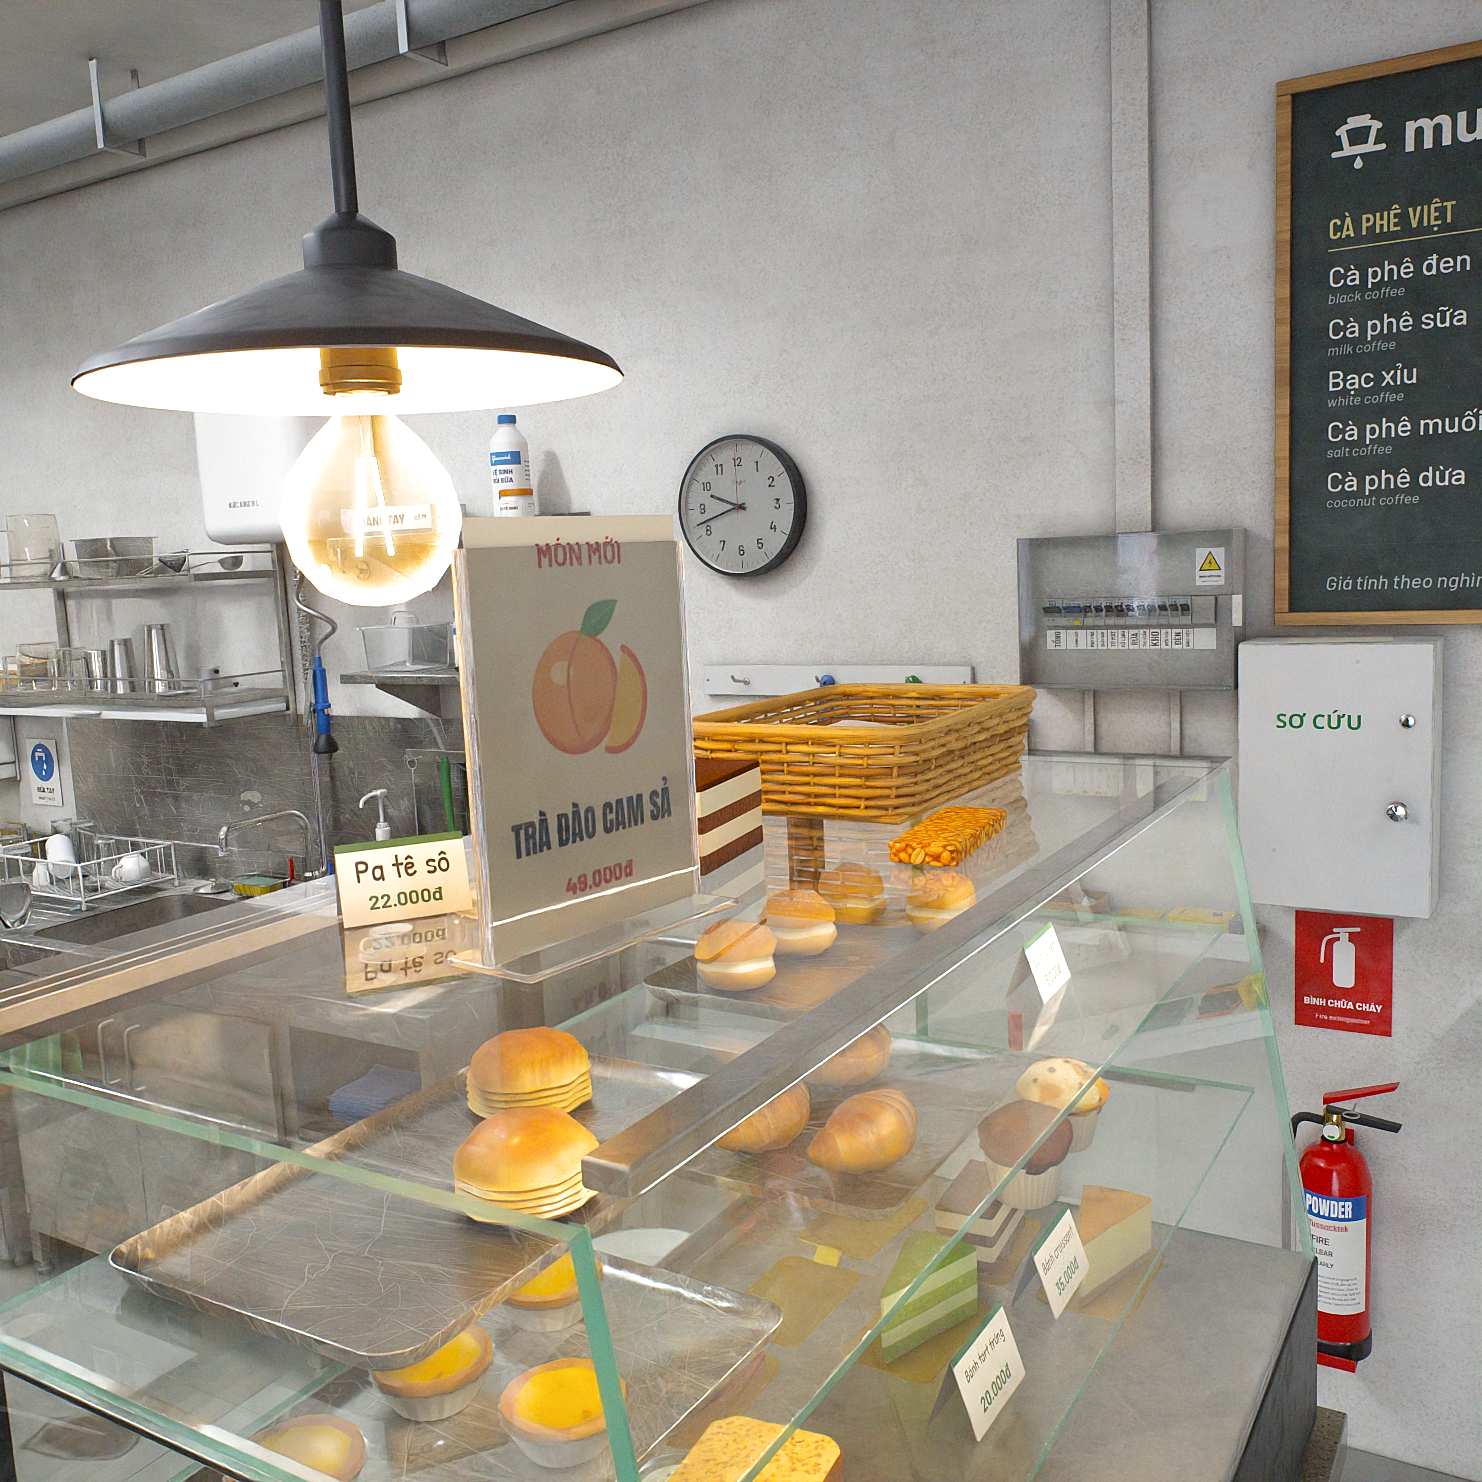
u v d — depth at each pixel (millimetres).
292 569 3460
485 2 2406
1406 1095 2260
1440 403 2085
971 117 2408
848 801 957
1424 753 2047
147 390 766
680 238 2746
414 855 766
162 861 3878
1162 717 2381
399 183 3104
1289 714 2139
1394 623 2149
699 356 2761
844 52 2513
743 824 883
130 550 3541
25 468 3982
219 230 3427
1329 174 2120
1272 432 2225
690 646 2869
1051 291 2378
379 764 3390
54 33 2798
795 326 2641
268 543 3205
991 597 2512
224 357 772
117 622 3859
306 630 3418
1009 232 2402
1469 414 2067
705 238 2716
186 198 3473
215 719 3318
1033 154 2362
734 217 2677
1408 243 2077
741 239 2675
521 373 823
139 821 3927
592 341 2890
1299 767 2142
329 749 3266
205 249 3462
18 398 3952
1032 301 2398
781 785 985
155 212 3540
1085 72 2298
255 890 3527
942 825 869
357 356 712
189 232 3484
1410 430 2111
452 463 3138
